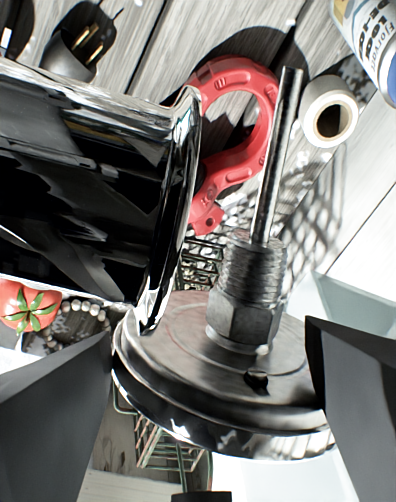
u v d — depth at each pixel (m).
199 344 0.182
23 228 0.138
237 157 0.455
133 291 0.151
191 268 0.500
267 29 0.417
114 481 0.541
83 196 0.138
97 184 0.139
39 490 0.128
